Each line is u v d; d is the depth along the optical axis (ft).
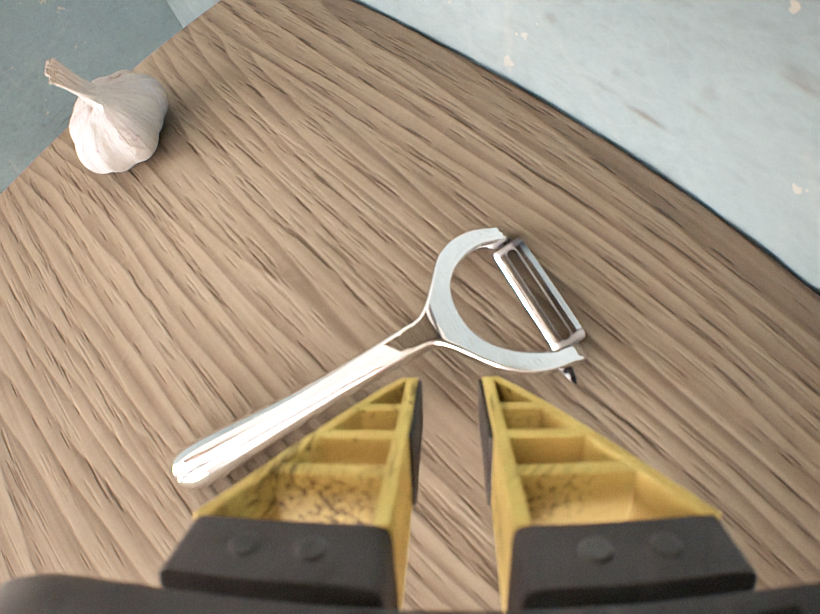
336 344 0.651
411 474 0.330
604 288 0.617
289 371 0.649
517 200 0.682
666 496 0.232
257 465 0.611
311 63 0.854
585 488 0.261
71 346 0.727
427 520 0.555
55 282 0.781
